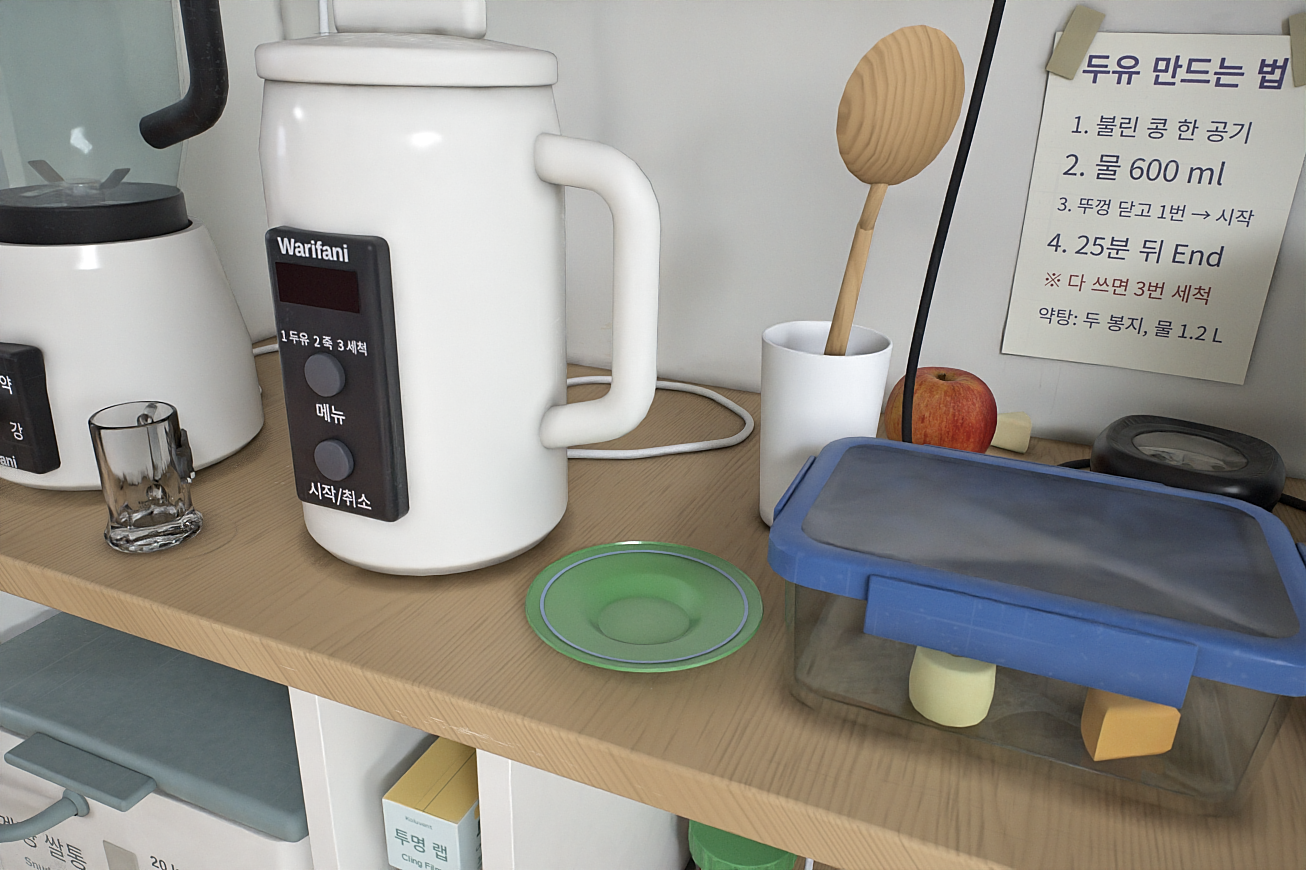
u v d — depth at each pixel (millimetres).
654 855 663
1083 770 362
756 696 399
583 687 401
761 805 347
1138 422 582
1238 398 625
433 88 393
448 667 412
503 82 406
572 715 384
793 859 660
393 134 393
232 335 589
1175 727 358
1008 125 624
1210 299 610
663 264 752
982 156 636
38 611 695
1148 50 579
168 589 464
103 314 524
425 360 428
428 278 415
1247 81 564
